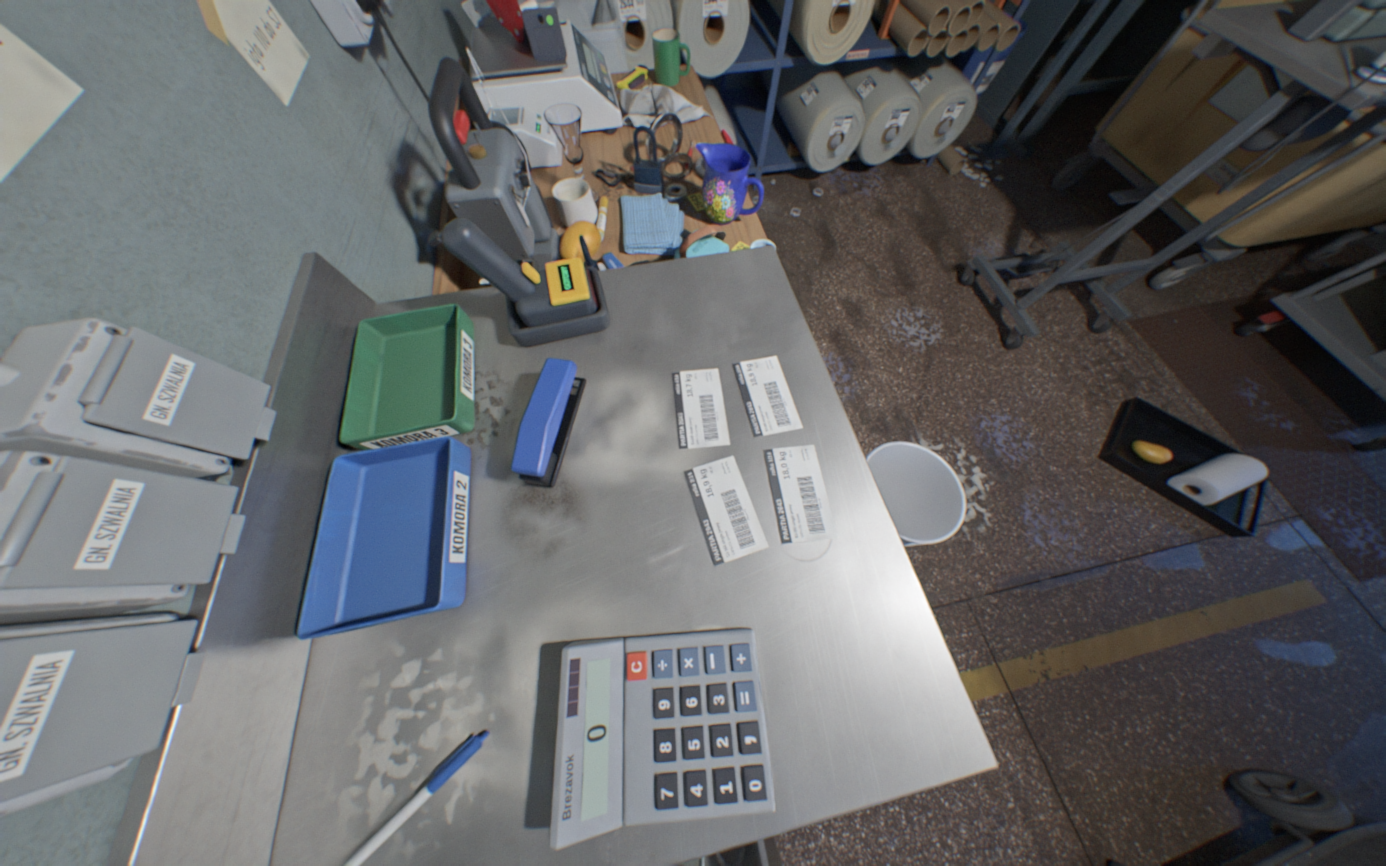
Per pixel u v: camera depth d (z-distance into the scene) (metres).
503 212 0.483
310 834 0.255
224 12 0.349
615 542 0.337
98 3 0.260
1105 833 0.947
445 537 0.305
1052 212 1.959
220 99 0.331
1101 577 1.204
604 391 0.403
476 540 0.337
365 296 0.437
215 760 0.231
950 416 1.448
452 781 0.267
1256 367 1.509
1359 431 1.390
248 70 0.363
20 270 0.204
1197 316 1.624
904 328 1.630
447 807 0.260
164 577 0.200
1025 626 1.144
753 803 0.250
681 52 1.350
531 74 0.787
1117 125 1.688
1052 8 1.882
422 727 0.280
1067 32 2.353
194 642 0.234
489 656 0.299
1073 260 1.274
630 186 0.817
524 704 0.286
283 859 0.249
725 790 0.250
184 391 0.224
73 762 0.161
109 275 0.239
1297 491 1.318
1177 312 1.641
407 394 0.396
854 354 1.571
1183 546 1.246
